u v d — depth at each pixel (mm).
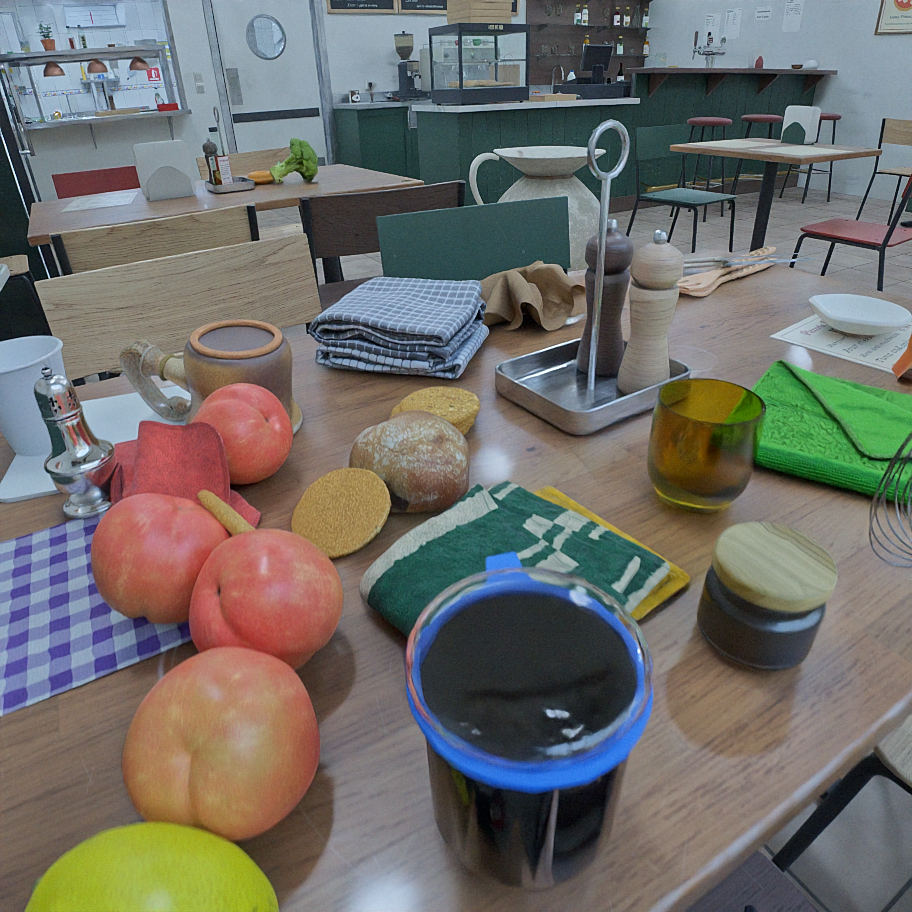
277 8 5466
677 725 321
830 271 3671
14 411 542
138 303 1045
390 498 481
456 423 568
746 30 6402
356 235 1641
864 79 5578
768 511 474
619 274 630
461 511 427
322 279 3806
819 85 5948
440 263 1366
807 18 5833
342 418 628
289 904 253
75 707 340
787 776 293
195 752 243
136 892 196
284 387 575
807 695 332
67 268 1337
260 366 540
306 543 345
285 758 254
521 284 782
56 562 447
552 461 546
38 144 4967
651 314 591
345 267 4032
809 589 315
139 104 10385
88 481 479
